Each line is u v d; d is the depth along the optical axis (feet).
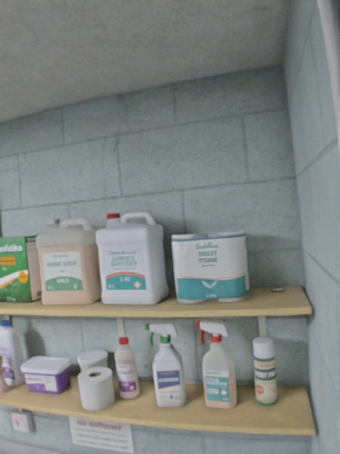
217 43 2.853
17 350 3.930
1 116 4.123
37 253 3.818
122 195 3.894
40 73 3.081
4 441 4.481
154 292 3.195
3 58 2.689
